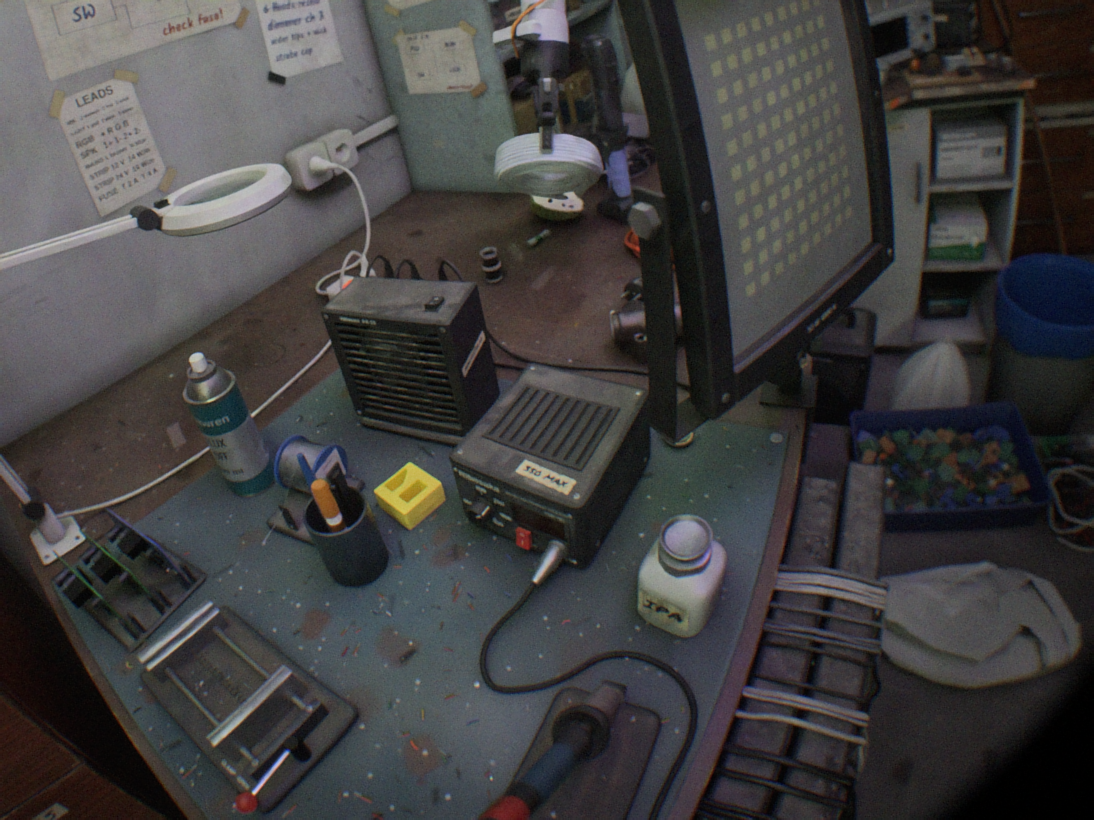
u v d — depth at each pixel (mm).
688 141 283
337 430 628
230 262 1050
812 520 394
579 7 1656
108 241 882
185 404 752
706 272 286
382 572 406
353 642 340
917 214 1040
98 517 533
